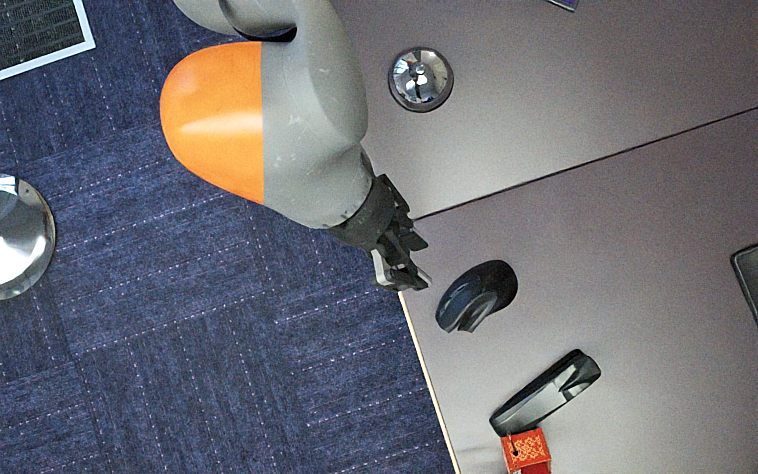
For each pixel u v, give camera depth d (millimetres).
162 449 1979
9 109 2040
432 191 1069
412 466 1943
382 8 1084
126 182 2015
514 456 981
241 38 2015
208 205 2000
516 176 1064
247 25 786
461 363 1057
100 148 2022
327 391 1963
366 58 1082
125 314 2000
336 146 693
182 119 667
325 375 1965
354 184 763
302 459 1959
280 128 666
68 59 2038
